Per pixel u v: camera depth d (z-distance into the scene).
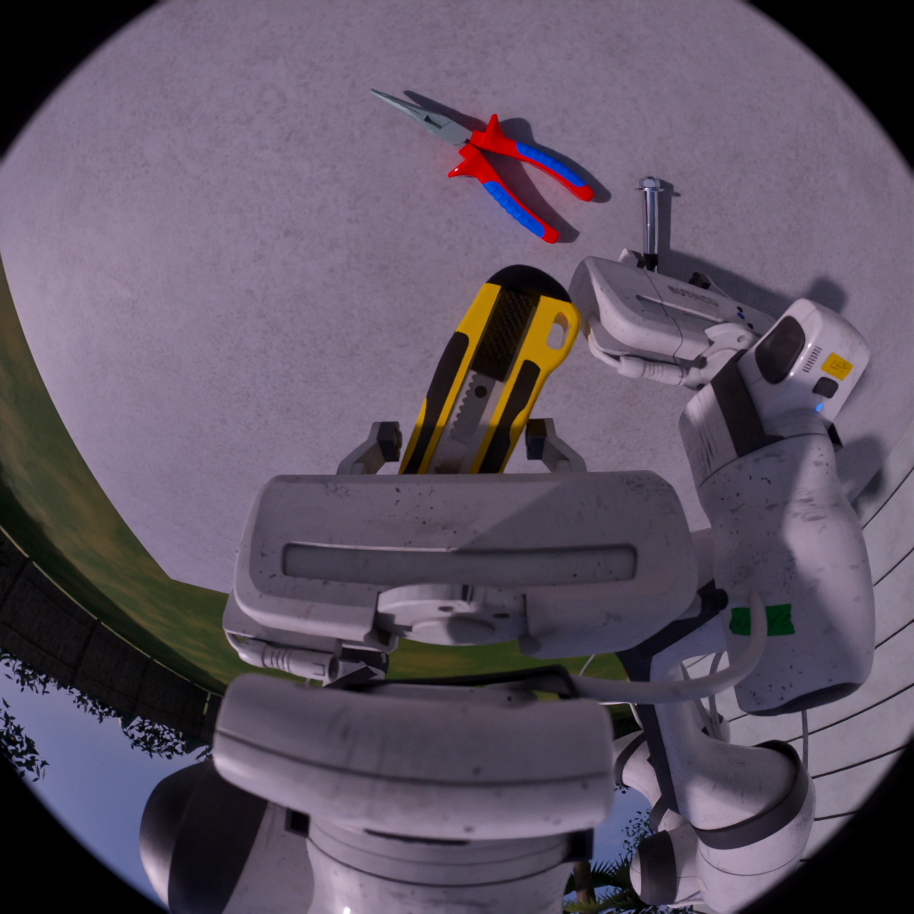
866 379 0.331
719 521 0.151
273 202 0.248
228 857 0.064
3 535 2.800
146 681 5.966
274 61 0.158
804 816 0.089
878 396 0.347
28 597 3.155
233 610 0.132
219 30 0.122
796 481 0.115
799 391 0.116
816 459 0.113
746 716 0.785
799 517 0.107
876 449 0.429
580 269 0.200
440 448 0.193
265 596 0.123
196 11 0.099
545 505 0.144
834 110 0.117
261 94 0.178
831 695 0.073
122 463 0.464
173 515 0.552
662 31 0.129
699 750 0.178
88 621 4.617
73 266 0.244
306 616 0.118
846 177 0.163
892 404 0.353
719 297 0.206
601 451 0.440
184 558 0.659
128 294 0.284
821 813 0.309
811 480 0.111
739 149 0.190
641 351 0.180
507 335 0.179
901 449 0.443
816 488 0.108
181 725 6.874
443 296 0.317
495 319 0.179
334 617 0.118
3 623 2.426
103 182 0.192
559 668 0.092
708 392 0.160
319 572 0.133
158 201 0.225
